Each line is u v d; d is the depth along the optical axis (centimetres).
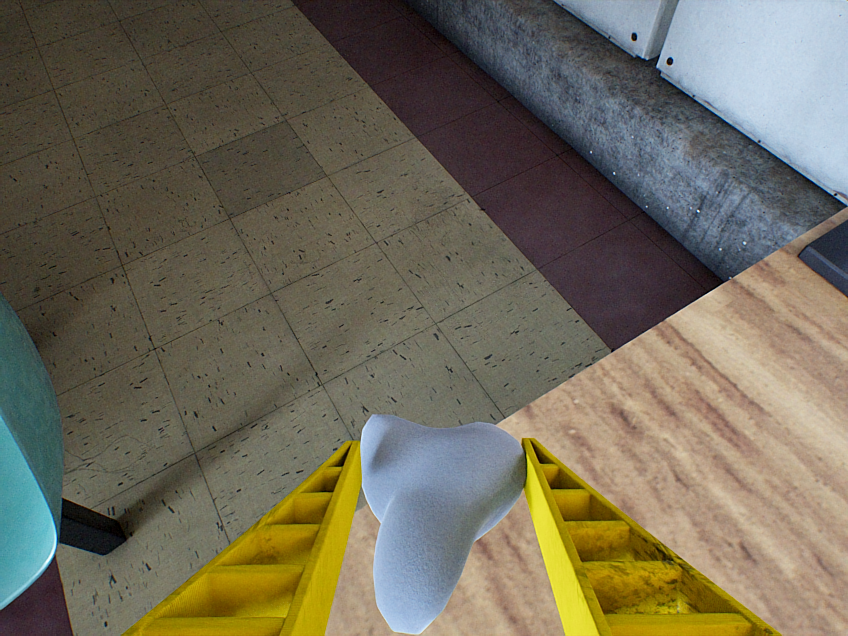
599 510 12.5
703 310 32.7
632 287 133.8
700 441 28.5
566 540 11.0
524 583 25.4
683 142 125.6
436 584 13.2
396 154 162.5
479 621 24.6
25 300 139.9
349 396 121.8
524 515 27.0
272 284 139.1
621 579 10.1
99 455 117.1
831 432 28.5
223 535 107.3
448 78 180.7
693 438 28.6
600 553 11.6
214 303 136.8
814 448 28.1
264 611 10.4
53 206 157.3
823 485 27.1
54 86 187.8
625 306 131.0
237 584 10.3
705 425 29.0
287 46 194.4
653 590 10.2
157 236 149.5
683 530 26.3
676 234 140.3
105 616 100.7
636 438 28.7
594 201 149.2
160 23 205.9
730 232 125.2
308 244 145.6
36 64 195.2
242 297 137.4
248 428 118.8
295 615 9.0
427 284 137.0
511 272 137.8
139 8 212.2
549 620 24.5
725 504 26.8
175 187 159.2
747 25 112.7
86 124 176.3
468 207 150.1
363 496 110.1
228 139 169.4
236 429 118.8
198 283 140.3
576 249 140.8
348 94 178.6
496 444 15.2
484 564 25.9
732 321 32.2
